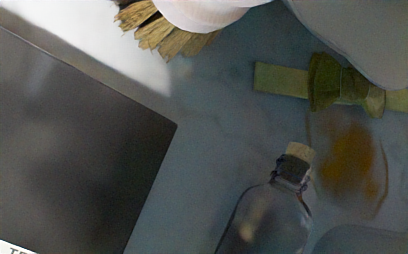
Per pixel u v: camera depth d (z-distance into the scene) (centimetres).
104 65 24.8
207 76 27.5
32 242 22.1
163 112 26.2
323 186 31.0
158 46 26.2
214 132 27.6
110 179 23.9
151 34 24.6
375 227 33.1
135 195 24.4
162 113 26.2
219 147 27.7
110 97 24.0
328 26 28.3
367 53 28.9
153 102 26.0
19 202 21.9
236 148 28.3
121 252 24.0
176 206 26.4
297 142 27.4
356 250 32.2
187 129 26.9
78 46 24.3
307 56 30.9
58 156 22.8
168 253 26.1
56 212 22.6
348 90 30.9
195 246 26.9
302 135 30.5
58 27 23.8
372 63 28.5
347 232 31.9
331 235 31.3
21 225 21.9
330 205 31.3
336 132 31.8
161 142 25.1
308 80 30.1
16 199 21.9
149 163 24.8
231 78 28.2
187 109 26.9
